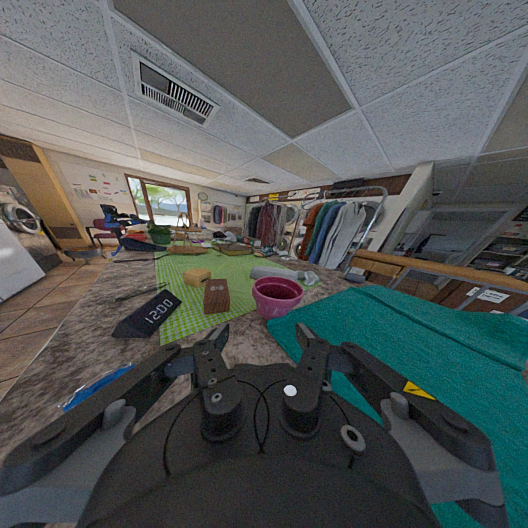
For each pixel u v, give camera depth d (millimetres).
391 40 561
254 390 55
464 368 287
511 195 2018
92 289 417
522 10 457
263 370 67
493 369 292
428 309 517
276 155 1615
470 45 551
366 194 2051
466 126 925
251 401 50
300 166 1839
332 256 1183
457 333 396
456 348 339
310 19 527
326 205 965
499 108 782
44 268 1757
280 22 548
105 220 1383
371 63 644
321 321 383
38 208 2295
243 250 1005
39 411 168
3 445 143
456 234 4584
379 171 1718
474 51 564
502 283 817
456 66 621
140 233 1010
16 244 1405
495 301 1265
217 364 64
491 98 737
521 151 1106
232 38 613
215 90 871
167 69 775
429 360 297
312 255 1091
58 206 2400
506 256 2354
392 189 1831
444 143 1104
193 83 841
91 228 2902
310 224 1066
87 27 629
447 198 2480
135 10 559
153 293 431
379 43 574
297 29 562
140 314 281
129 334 269
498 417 210
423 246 5119
